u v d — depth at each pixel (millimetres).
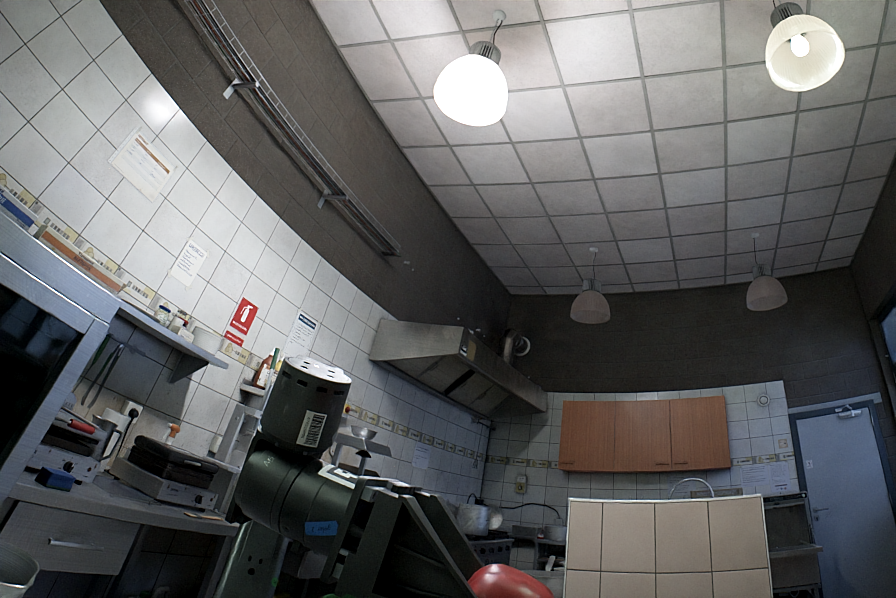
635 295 5587
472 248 5057
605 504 1283
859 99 3542
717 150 3891
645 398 4462
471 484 3611
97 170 1425
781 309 5056
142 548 981
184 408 1455
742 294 5332
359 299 3005
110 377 1192
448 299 4275
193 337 1496
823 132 3767
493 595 185
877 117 3668
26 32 1205
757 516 1167
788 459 3624
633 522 1218
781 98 3535
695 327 5096
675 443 3781
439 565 189
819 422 3858
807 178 4142
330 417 264
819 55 2461
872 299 4519
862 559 2662
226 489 1181
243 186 2256
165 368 1448
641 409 4132
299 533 195
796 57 2530
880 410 3791
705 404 4069
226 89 2279
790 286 5276
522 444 4154
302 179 2764
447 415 3639
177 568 1058
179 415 1416
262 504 201
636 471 3632
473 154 4011
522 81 3481
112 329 1280
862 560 2655
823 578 2614
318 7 3154
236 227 2132
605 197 4316
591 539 1180
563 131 3783
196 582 1094
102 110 1505
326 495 218
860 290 4912
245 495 202
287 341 2234
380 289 3290
